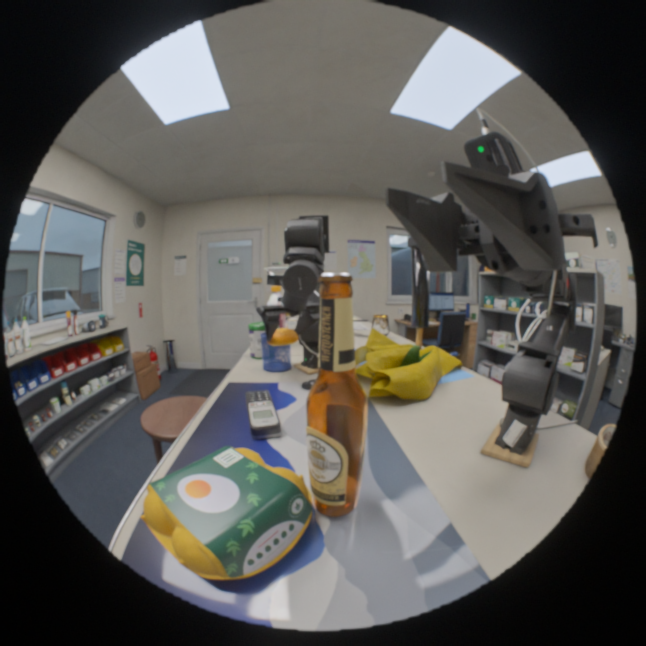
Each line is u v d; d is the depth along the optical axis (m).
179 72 0.623
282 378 0.581
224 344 3.327
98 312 1.813
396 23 0.332
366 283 3.418
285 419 0.380
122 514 0.555
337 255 3.340
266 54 0.701
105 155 1.152
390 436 0.319
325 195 3.231
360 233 3.336
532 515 0.083
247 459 0.181
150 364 2.343
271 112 1.358
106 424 1.341
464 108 1.017
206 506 0.116
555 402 0.867
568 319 0.250
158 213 2.822
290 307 0.498
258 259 3.247
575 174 0.914
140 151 1.401
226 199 3.101
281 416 0.390
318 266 0.443
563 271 0.153
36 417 0.423
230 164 2.144
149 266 2.761
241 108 1.249
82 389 1.133
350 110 1.357
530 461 0.169
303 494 0.154
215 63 0.667
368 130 1.625
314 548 0.134
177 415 0.704
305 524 0.145
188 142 1.548
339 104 1.284
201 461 0.168
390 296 3.567
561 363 0.919
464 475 0.205
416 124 1.427
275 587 0.081
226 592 0.060
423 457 0.260
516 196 0.092
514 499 0.128
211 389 2.603
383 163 2.223
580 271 0.682
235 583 0.077
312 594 0.075
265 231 3.212
